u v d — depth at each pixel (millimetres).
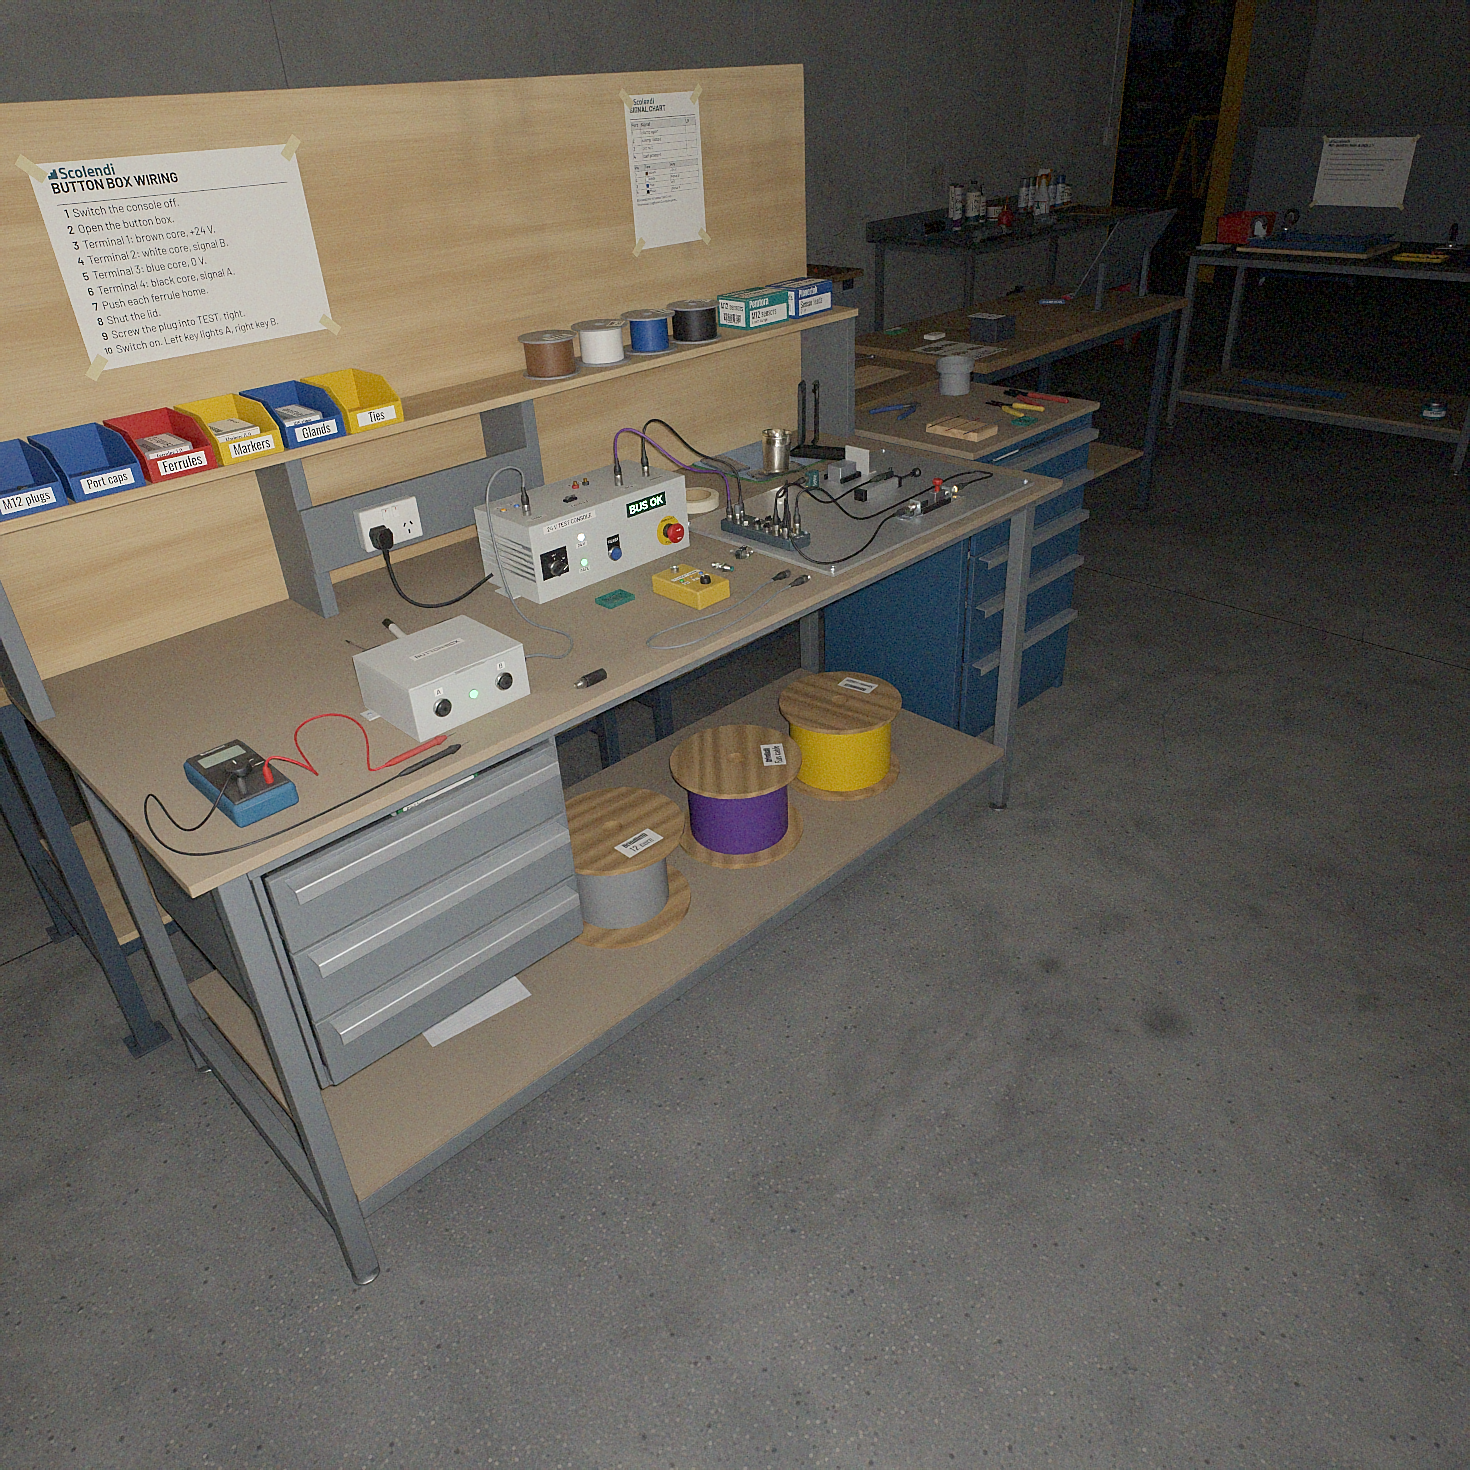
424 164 2071
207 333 1904
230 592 2082
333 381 2079
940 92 6499
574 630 1974
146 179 1767
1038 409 3050
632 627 1973
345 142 1961
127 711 1792
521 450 2235
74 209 1714
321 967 1548
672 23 5111
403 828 1593
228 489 2017
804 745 2708
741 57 5440
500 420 2275
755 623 1963
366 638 1989
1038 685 3417
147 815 1521
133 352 1835
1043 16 6917
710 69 2441
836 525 2343
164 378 1883
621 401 2571
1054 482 2535
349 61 4202
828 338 2842
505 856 1743
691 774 2478
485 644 1732
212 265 1875
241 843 1455
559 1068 2053
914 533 2280
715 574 2165
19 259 1688
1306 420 5467
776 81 2578
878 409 3114
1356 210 5528
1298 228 5741
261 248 1920
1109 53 7520
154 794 1570
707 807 2485
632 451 2643
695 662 1946
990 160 7019
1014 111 7025
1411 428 5153
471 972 1798
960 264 7154
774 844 2553
